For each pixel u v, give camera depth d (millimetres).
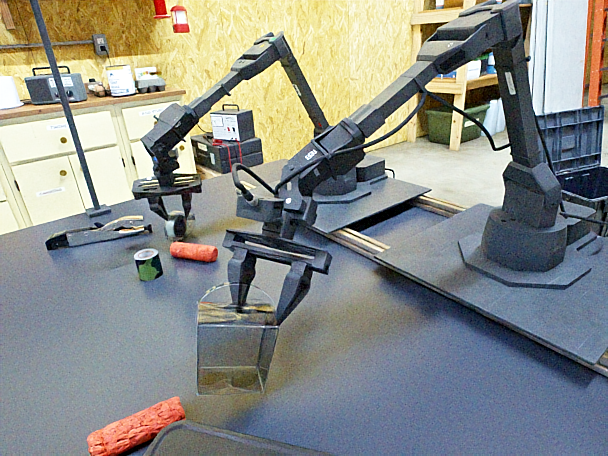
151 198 897
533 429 470
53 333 689
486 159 3672
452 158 3767
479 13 546
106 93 2181
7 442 500
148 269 814
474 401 510
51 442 496
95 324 704
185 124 832
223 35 2883
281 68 3243
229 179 1393
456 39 549
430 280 696
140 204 1228
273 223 518
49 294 802
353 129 545
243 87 3101
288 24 3158
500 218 714
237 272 528
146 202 1241
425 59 549
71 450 485
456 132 3911
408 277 770
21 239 1052
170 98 2241
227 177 1415
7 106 1965
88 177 1136
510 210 724
